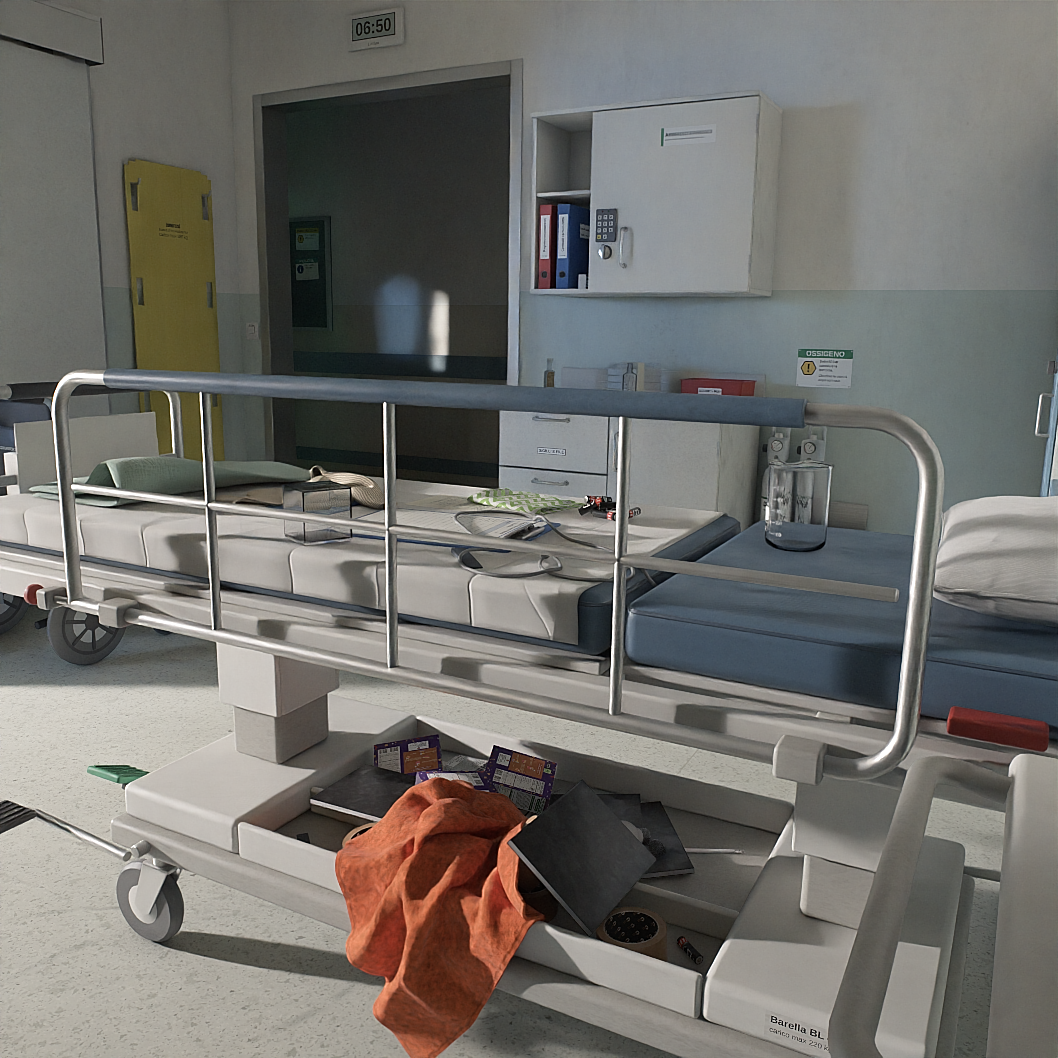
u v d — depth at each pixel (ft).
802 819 4.269
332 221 22.108
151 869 5.661
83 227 12.855
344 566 4.296
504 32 12.864
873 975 1.456
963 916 4.785
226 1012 5.258
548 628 3.862
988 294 10.692
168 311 14.454
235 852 5.237
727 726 3.445
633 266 11.458
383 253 21.601
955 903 4.561
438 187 20.648
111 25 13.158
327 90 14.325
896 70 10.732
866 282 11.274
